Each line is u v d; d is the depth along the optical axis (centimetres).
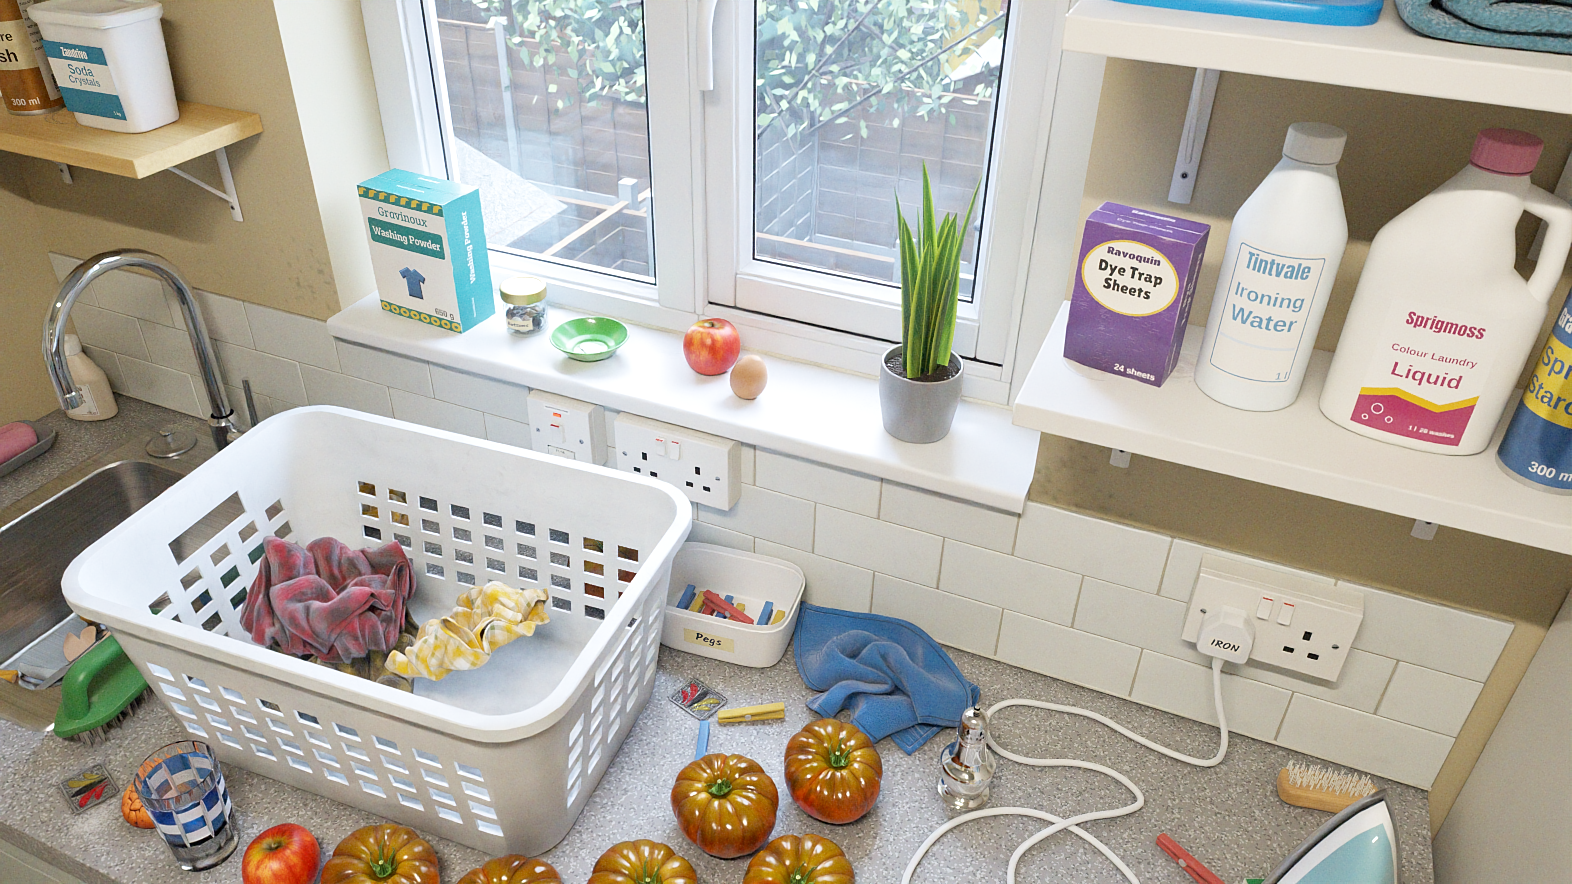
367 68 137.0
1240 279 81.8
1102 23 66.7
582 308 143.5
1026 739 117.6
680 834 107.0
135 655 103.7
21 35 124.7
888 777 113.1
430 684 122.1
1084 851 106.2
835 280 130.1
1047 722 119.7
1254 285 81.1
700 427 124.2
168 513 111.5
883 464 116.6
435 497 125.5
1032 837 106.1
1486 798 103.0
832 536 127.6
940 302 112.0
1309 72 63.6
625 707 112.6
